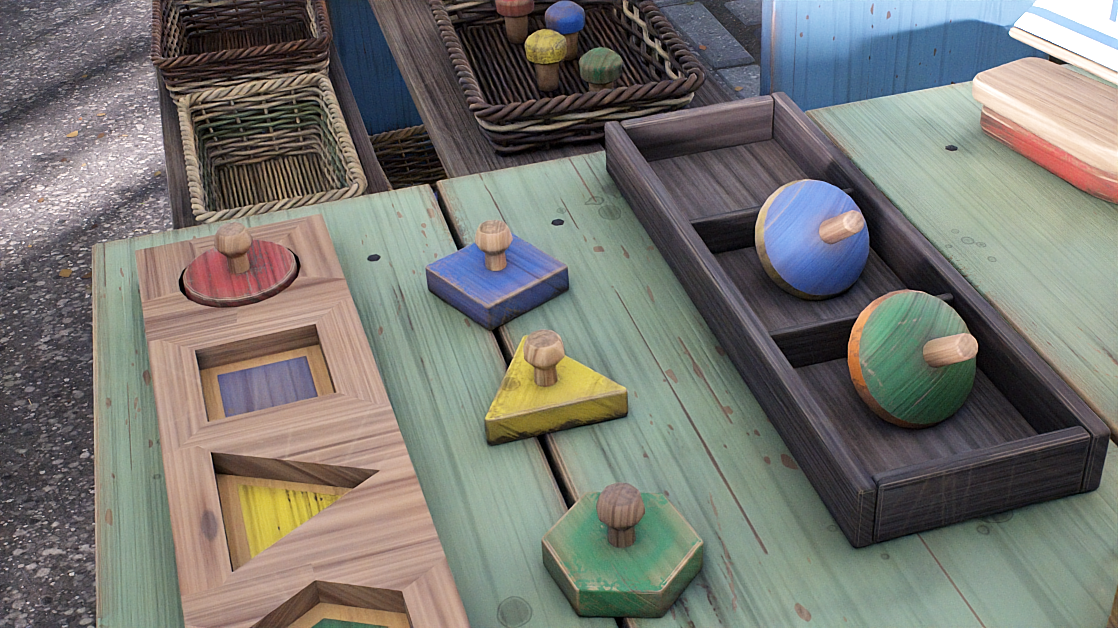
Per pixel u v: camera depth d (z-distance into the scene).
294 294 0.635
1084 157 0.686
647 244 0.686
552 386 0.574
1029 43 0.730
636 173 0.687
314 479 0.543
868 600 0.489
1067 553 0.502
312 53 1.653
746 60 2.406
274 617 0.478
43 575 1.464
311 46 1.642
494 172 0.753
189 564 0.497
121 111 2.362
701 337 0.621
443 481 0.552
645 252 0.680
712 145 0.746
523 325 0.635
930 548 0.507
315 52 1.651
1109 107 0.708
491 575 0.509
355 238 0.706
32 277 1.945
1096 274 0.645
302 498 0.538
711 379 0.596
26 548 1.499
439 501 0.542
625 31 1.217
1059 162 0.708
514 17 1.195
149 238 0.717
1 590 1.450
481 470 0.556
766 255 0.618
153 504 0.550
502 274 0.645
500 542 0.522
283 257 0.656
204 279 0.644
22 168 2.212
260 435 0.554
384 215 0.723
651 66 1.152
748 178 0.721
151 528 0.539
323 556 0.496
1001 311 0.625
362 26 1.996
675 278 0.660
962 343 0.517
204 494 0.527
